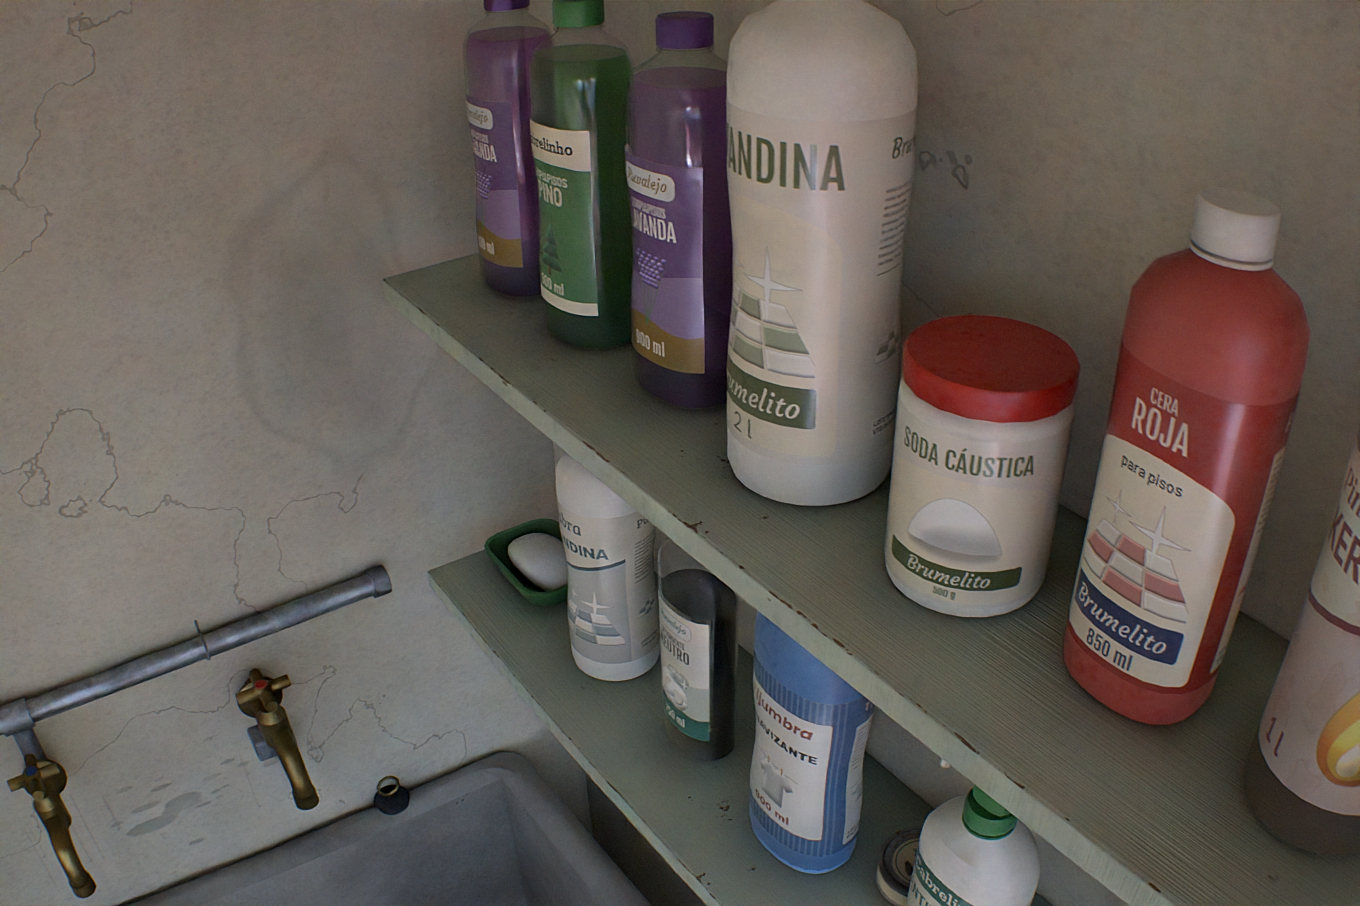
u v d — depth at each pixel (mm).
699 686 895
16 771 1038
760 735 813
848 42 546
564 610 1124
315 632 1212
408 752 1365
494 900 1510
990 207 657
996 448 531
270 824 1278
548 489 1328
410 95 1027
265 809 1265
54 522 974
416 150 1055
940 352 554
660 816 889
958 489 547
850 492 675
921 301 734
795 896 815
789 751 780
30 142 825
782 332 628
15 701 996
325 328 1077
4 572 958
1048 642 567
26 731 1001
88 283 910
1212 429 426
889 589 611
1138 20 524
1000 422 524
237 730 1198
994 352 554
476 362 872
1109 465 483
